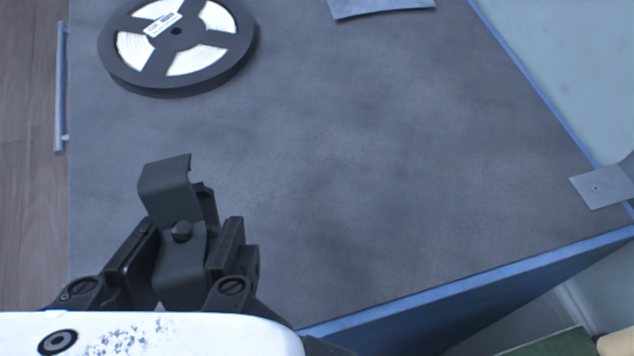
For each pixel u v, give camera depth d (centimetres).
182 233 18.3
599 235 37.0
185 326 9.9
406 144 41.1
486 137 41.9
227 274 14.7
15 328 9.8
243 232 17.7
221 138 40.8
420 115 43.1
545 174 39.8
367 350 47.1
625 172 39.9
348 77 45.6
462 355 87.3
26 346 9.3
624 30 36.8
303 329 32.0
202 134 40.9
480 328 68.9
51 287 126.9
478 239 36.1
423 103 44.0
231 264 15.3
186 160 17.0
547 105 44.5
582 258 38.6
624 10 36.3
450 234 36.2
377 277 34.0
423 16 51.5
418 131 42.0
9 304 123.8
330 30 49.5
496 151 41.1
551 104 45.0
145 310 15.8
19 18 190.1
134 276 14.9
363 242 35.6
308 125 42.0
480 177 39.4
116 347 9.2
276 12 50.9
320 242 35.5
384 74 46.0
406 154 40.5
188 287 15.5
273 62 46.4
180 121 41.7
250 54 46.8
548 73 46.6
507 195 38.5
